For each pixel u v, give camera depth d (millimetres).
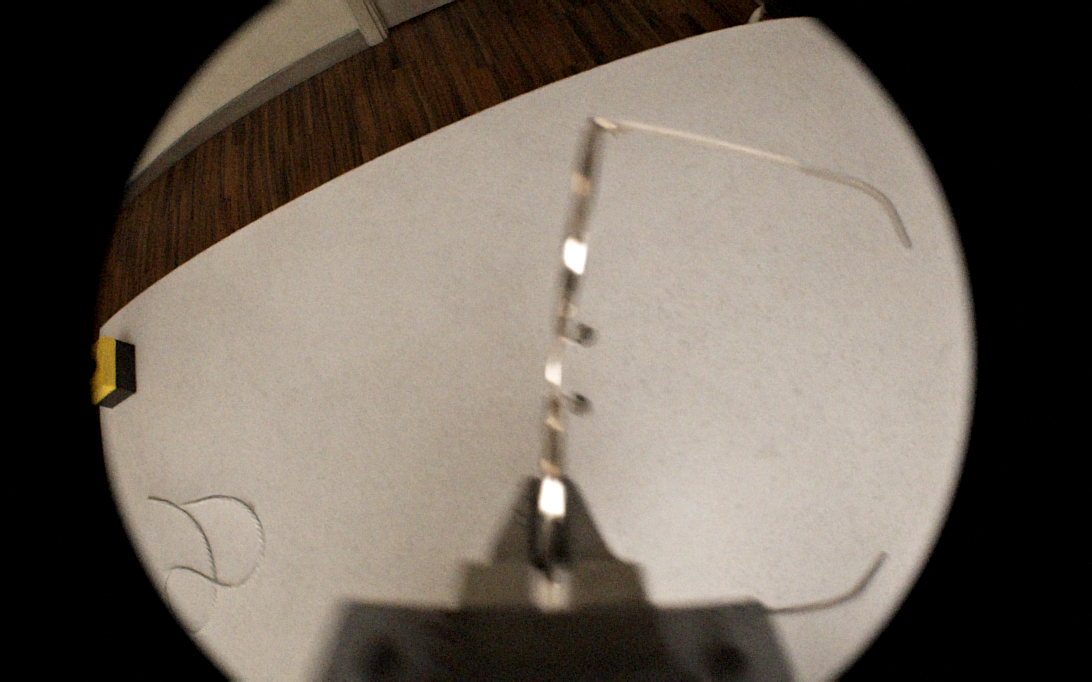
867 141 341
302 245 413
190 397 394
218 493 363
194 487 369
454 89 1434
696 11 1363
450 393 348
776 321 318
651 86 391
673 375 322
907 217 318
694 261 341
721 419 308
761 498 290
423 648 55
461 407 343
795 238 331
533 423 331
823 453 289
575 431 324
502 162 395
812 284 320
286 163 1492
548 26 1446
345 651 54
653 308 337
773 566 277
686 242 346
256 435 370
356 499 339
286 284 404
